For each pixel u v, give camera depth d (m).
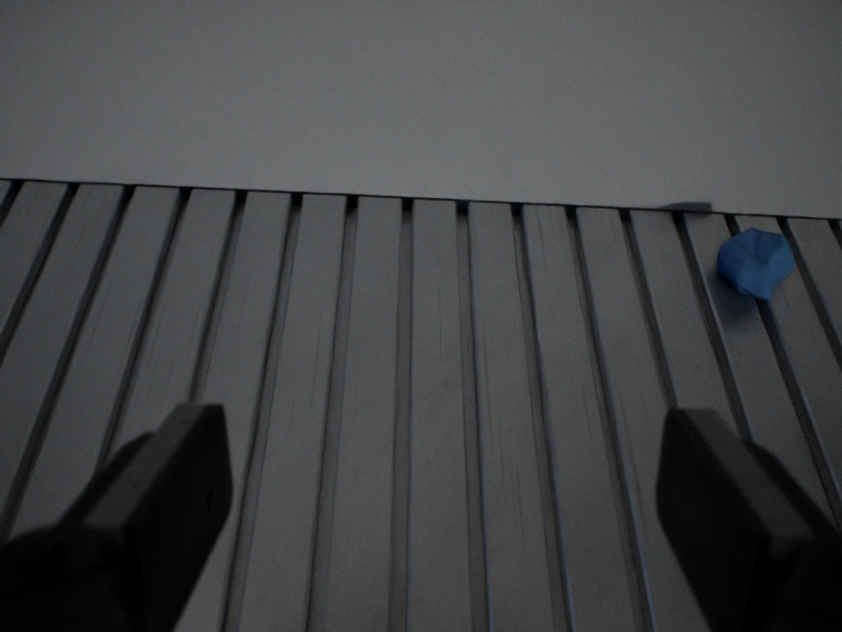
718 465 0.098
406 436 0.415
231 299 0.454
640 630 0.356
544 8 0.406
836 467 0.405
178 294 0.455
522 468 0.394
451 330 0.449
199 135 0.479
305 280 0.468
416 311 0.457
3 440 0.386
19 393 0.404
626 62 0.432
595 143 0.481
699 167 0.497
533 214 0.518
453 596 0.349
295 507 0.372
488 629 0.347
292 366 0.426
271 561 0.354
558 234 0.507
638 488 0.390
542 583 0.355
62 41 0.424
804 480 0.399
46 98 0.456
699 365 0.444
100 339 0.430
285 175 0.506
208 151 0.489
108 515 0.088
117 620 0.063
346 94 0.452
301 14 0.410
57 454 0.383
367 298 0.461
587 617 0.346
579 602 0.351
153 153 0.491
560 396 0.424
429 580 0.353
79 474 0.376
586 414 0.417
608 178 0.506
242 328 0.441
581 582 0.357
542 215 0.518
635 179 0.506
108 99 0.456
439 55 0.430
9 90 0.451
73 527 0.084
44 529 0.084
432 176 0.506
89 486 0.102
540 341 0.449
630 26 0.414
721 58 0.429
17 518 0.360
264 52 0.429
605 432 0.424
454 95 0.452
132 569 0.089
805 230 0.525
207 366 0.437
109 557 0.087
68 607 0.072
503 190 0.516
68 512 0.096
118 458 0.109
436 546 0.364
